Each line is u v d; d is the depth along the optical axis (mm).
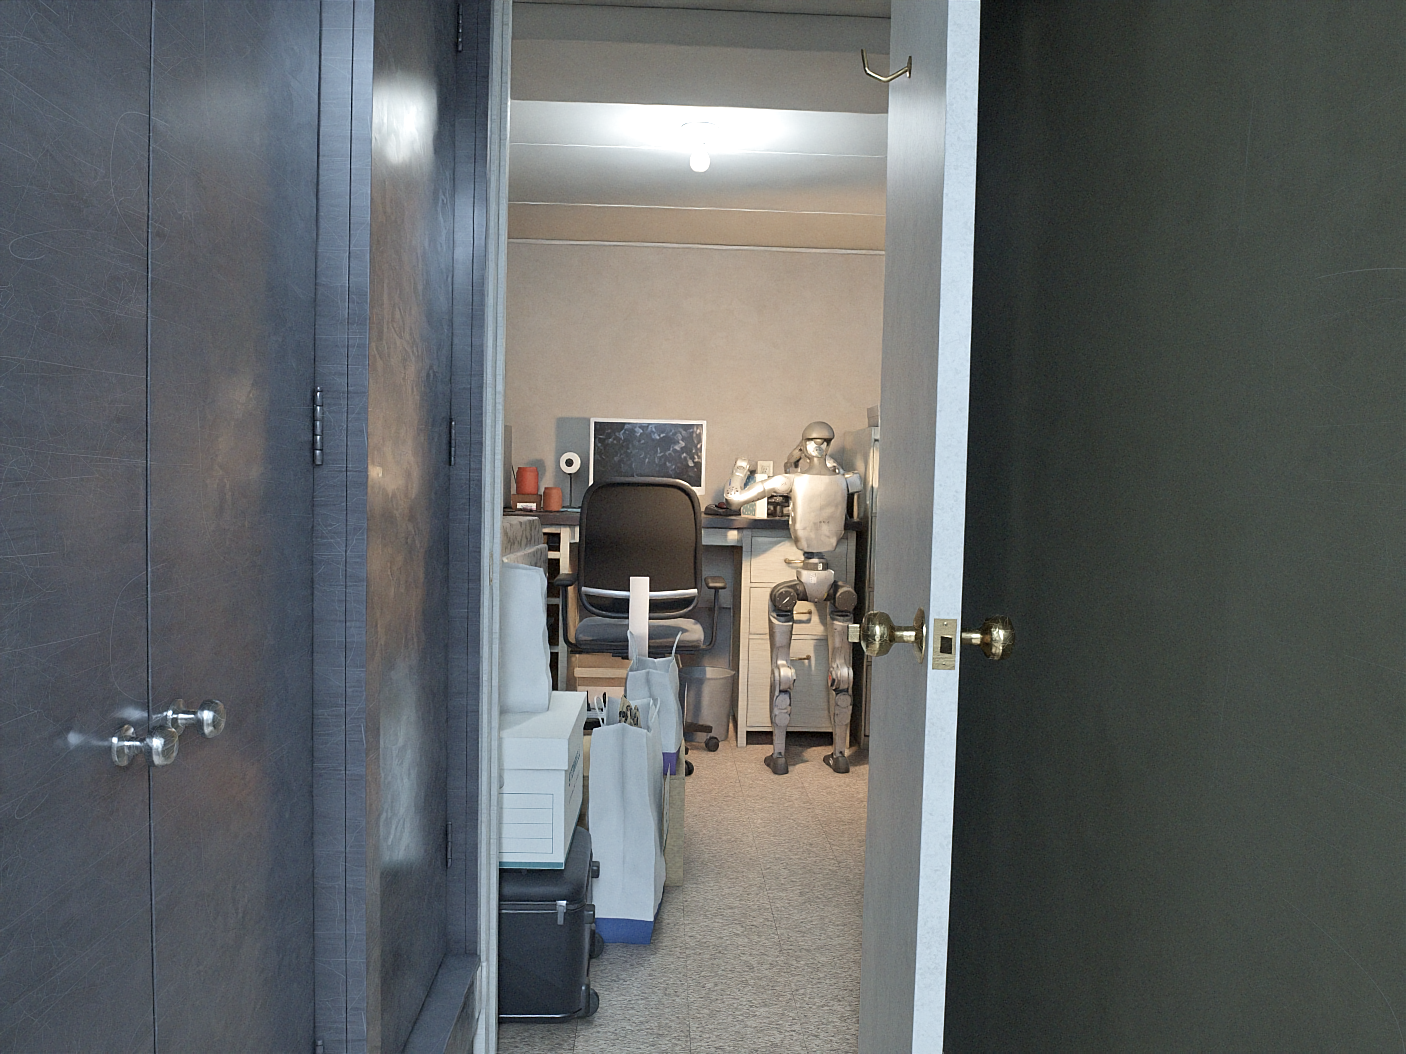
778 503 4398
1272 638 868
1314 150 821
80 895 651
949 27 1119
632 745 2506
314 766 1107
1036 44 1460
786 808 3511
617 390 4843
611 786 2515
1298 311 841
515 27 2311
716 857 3051
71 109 621
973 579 1714
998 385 1606
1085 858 1238
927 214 1258
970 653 1721
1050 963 1336
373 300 1101
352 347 1087
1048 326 1400
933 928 1166
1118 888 1147
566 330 4819
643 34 2324
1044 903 1364
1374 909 731
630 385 4844
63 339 622
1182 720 1017
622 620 4136
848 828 3326
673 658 2975
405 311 1461
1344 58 783
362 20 1071
